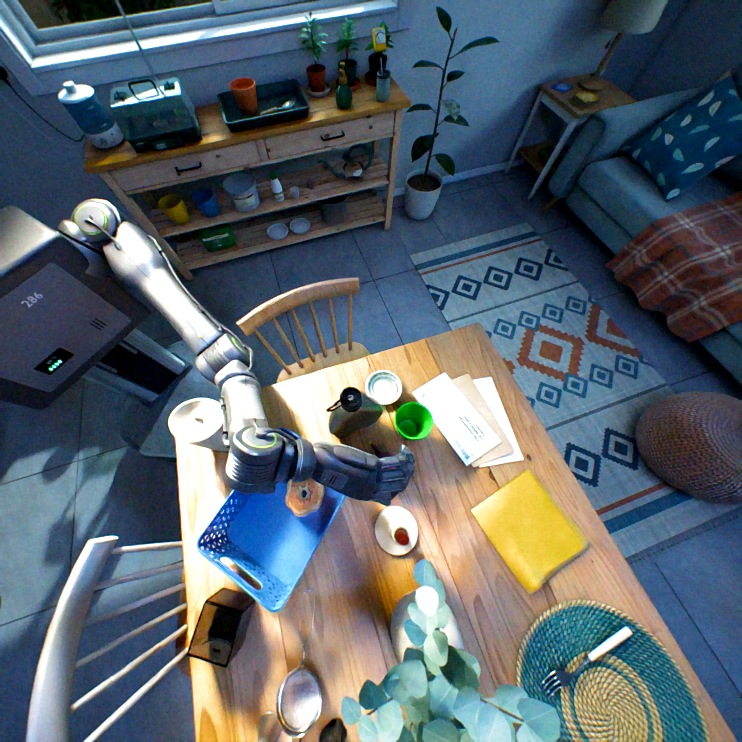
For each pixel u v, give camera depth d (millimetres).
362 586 595
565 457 1385
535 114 1916
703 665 1073
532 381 1550
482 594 584
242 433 411
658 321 1689
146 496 1365
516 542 609
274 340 1702
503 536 614
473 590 587
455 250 1954
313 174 1775
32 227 584
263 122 1294
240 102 1300
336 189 1710
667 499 1300
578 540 614
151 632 1155
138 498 1362
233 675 543
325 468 440
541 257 1909
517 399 751
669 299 1458
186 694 1076
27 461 1447
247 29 1242
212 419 621
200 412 627
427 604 271
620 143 1618
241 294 1851
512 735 235
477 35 1511
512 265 1887
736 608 1139
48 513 1345
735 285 1269
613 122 1515
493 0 1411
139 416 1264
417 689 307
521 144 2083
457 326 1704
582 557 606
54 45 1177
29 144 1346
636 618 562
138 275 651
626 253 1600
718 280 1294
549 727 184
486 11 1439
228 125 1267
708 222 1420
